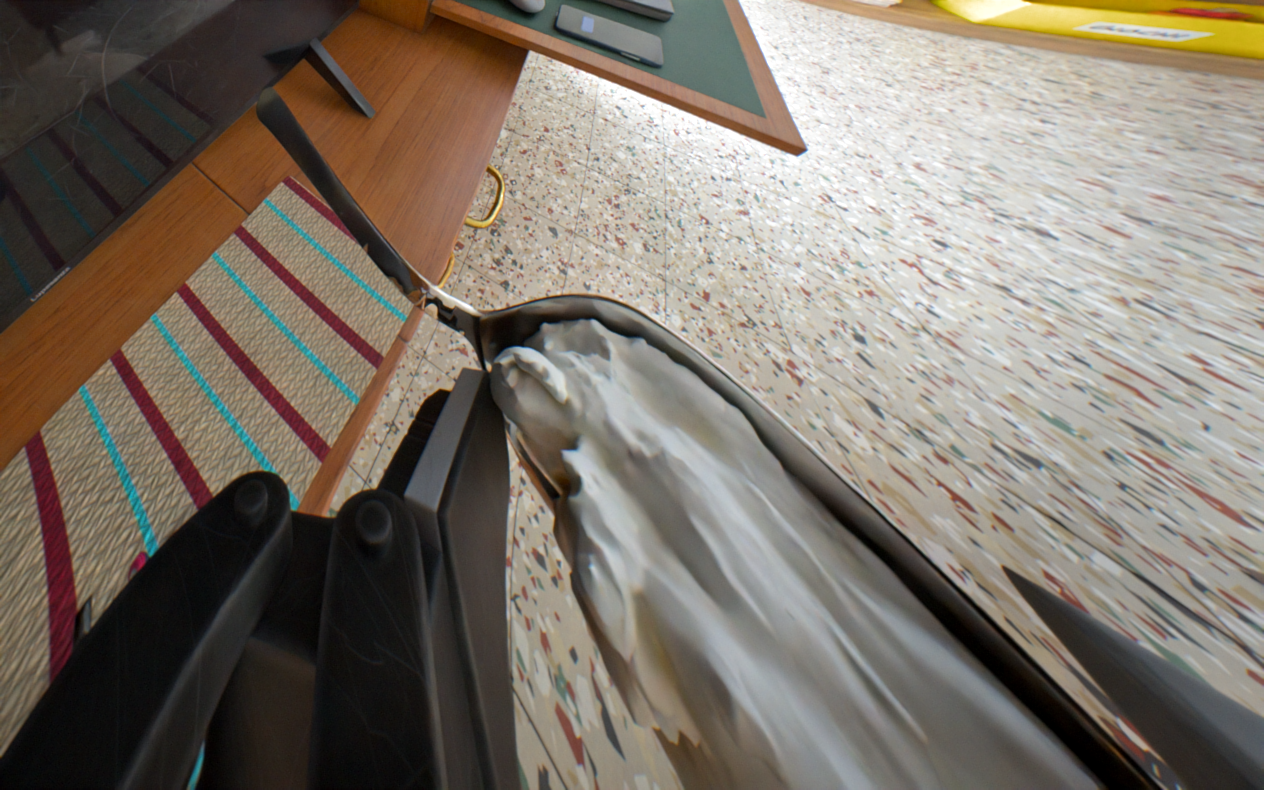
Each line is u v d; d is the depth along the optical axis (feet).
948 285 2.553
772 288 2.499
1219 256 2.903
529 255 2.916
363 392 0.831
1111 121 3.816
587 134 3.866
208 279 1.062
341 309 0.994
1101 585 1.820
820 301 2.431
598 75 1.510
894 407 2.076
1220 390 2.353
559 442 0.165
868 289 2.496
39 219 0.774
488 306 2.630
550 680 1.474
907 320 2.378
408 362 2.369
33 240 0.775
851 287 2.501
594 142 3.776
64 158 0.785
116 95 0.853
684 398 0.167
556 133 3.907
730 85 1.358
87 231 0.906
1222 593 1.879
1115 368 2.346
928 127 3.651
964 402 2.131
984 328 2.394
